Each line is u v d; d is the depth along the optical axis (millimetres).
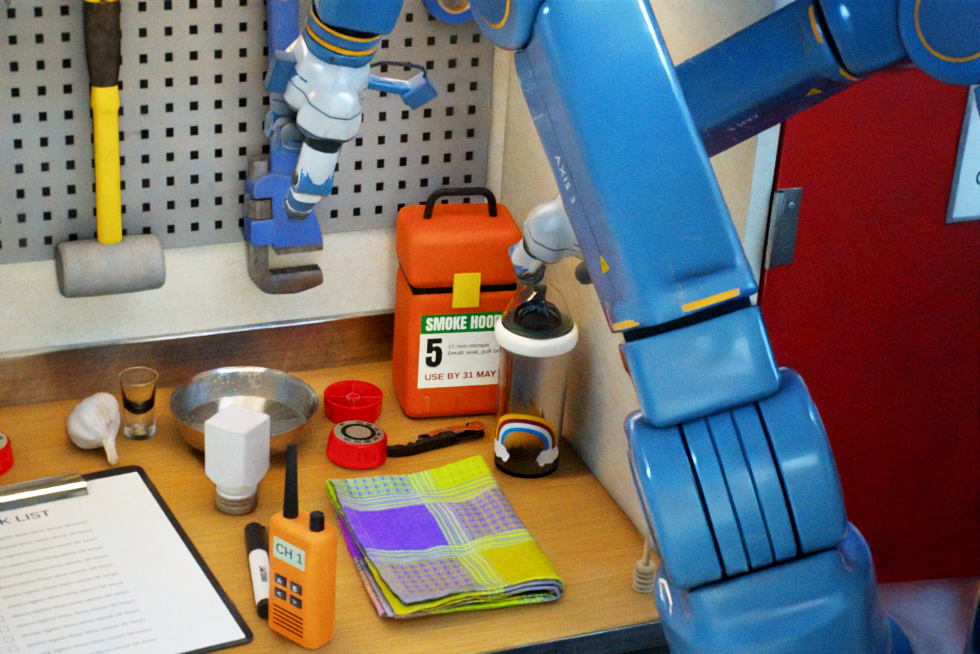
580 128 1158
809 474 1131
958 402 1824
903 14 1335
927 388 1802
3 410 2044
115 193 1947
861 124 1642
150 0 1917
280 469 1976
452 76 2075
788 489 1132
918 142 1673
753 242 1659
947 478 1863
